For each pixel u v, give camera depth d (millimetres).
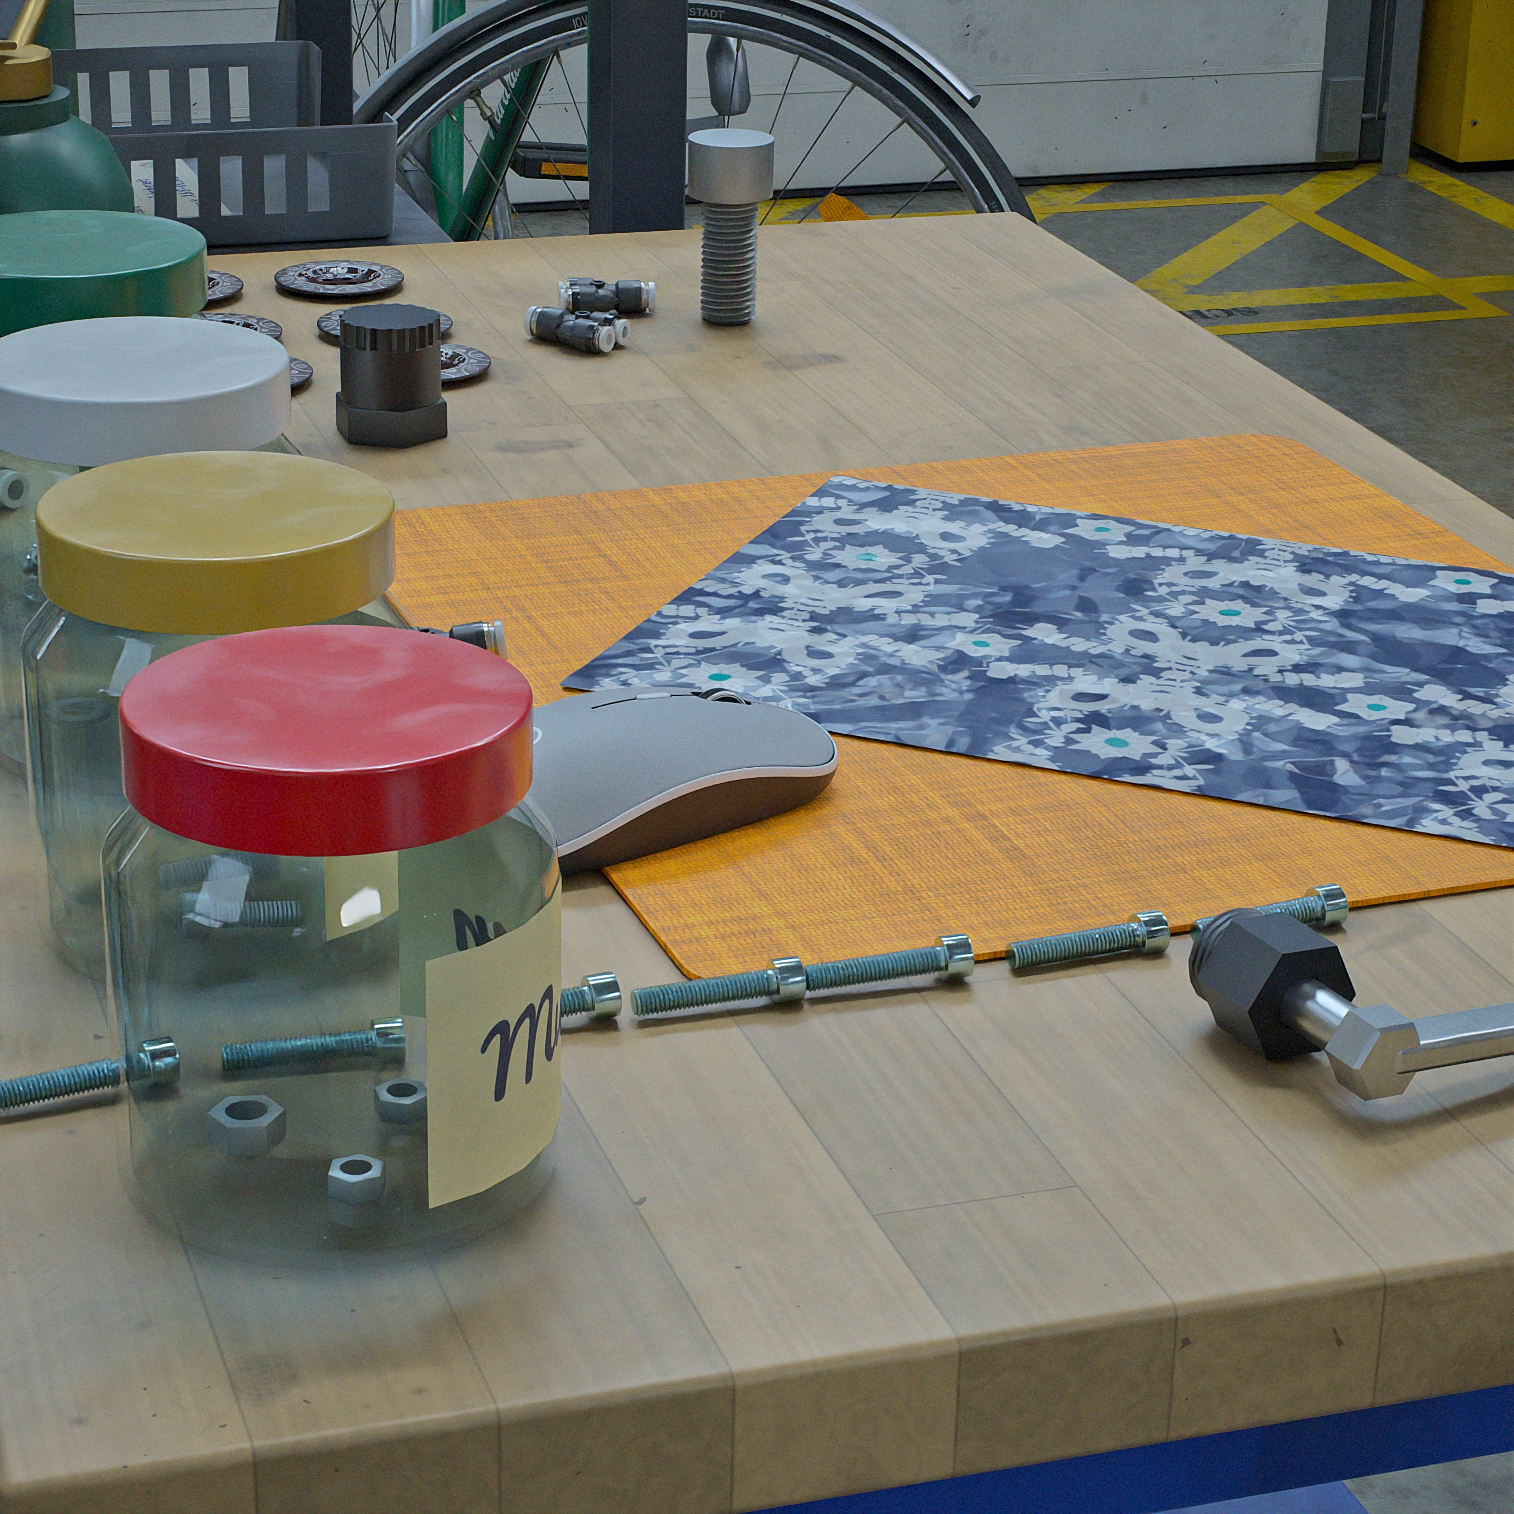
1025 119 5186
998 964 774
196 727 628
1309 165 5362
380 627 677
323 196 2050
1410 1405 713
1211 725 900
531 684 918
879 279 1322
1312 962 726
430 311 1120
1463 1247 665
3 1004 744
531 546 1021
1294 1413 660
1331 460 1124
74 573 722
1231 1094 720
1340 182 5307
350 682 650
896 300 1294
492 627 924
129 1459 589
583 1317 634
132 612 717
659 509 1055
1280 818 848
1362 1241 666
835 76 5070
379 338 1100
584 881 810
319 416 1143
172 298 933
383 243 1967
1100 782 866
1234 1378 652
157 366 839
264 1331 627
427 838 621
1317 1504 1167
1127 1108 713
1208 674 934
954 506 1059
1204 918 784
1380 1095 705
